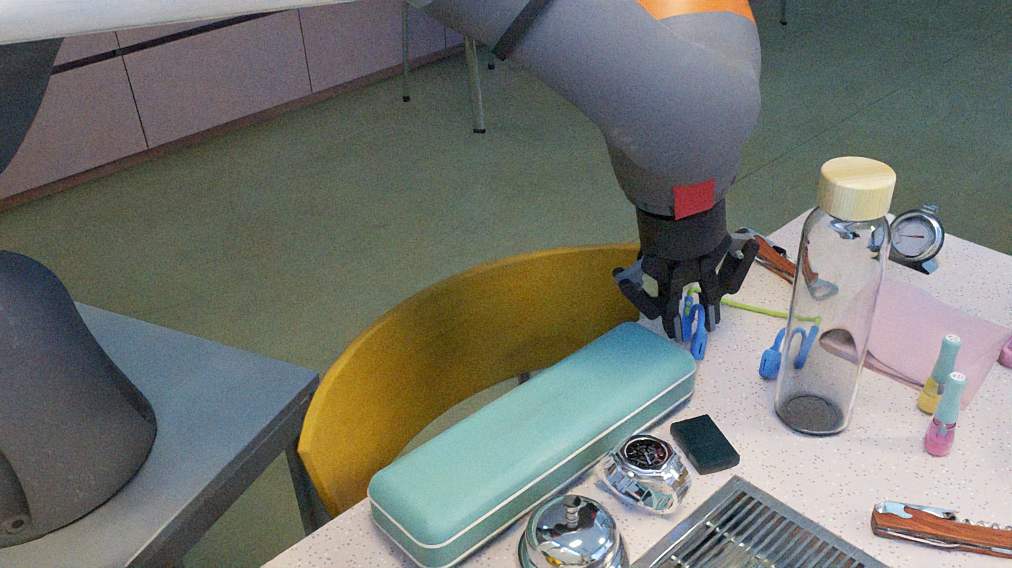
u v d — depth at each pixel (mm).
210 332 2204
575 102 615
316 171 2903
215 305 2298
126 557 813
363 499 818
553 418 730
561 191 2733
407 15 3175
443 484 675
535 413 736
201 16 286
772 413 808
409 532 656
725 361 871
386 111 3283
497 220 2602
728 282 849
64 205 2775
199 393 997
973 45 3622
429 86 3468
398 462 697
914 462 754
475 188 2768
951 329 884
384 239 2537
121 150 2918
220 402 983
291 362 2095
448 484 675
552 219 2596
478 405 1949
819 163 2824
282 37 3154
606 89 596
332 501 739
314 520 1128
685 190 707
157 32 2849
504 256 2441
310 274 2402
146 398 982
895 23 3870
